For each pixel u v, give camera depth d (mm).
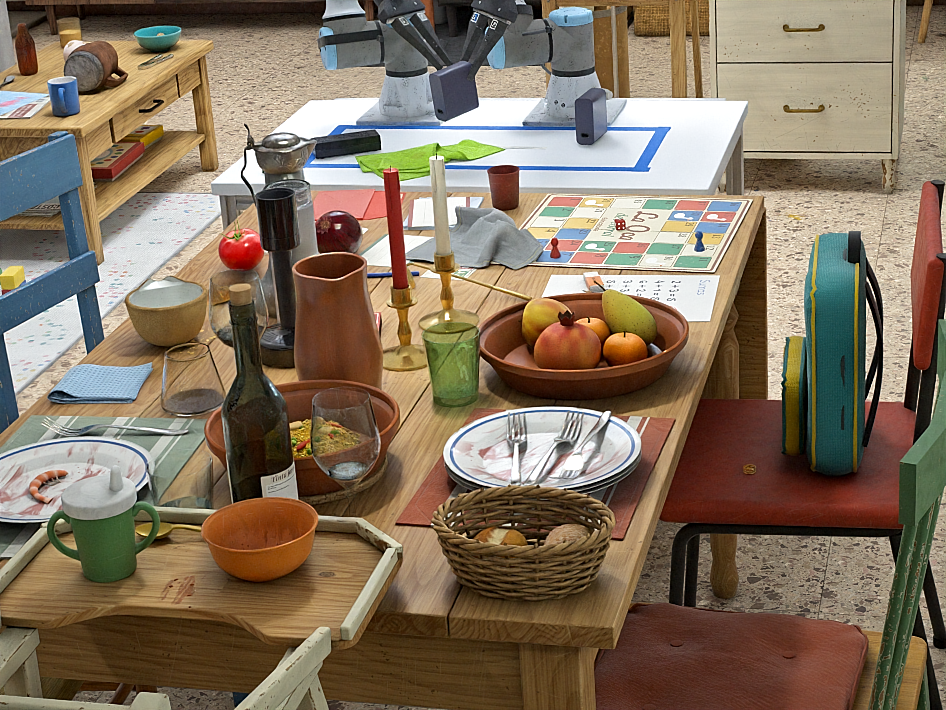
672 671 2433
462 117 4068
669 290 2916
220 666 2197
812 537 3744
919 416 2810
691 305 2853
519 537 2119
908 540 2071
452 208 3338
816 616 3469
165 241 5666
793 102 5595
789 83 5577
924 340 2752
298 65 7605
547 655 2069
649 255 3061
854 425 2889
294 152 2847
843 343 2835
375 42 4006
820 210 5553
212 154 6296
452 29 7852
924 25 7243
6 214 3280
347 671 2157
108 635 2219
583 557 2052
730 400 3247
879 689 2164
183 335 2811
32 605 2053
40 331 5046
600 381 2527
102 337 3579
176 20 8534
